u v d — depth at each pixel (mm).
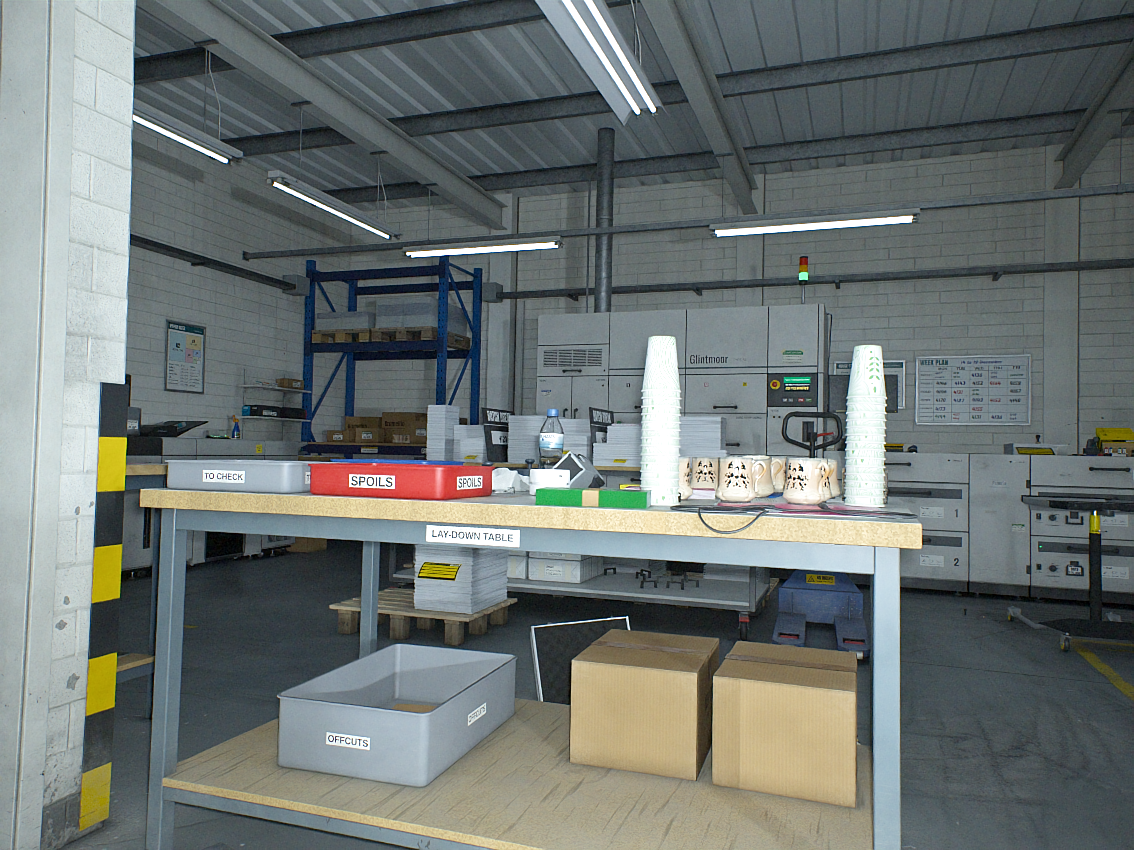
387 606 4290
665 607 5159
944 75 6296
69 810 2007
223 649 3895
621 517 1482
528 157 8077
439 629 4397
